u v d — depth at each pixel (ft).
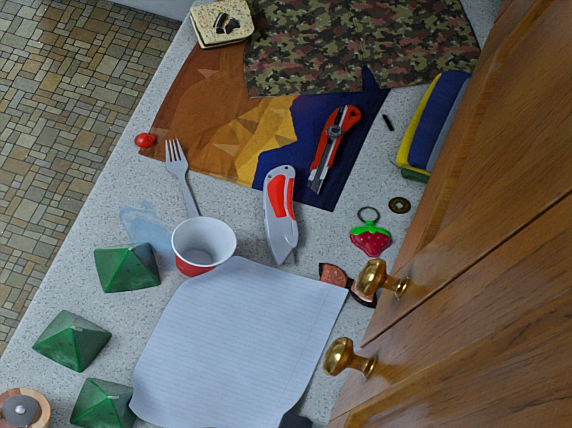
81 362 4.497
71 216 7.837
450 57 5.131
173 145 4.947
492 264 1.771
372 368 2.364
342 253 4.760
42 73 8.281
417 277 2.371
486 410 1.448
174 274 4.714
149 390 4.510
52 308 4.649
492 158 2.218
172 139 4.958
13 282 7.641
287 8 5.222
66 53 8.350
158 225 4.800
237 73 5.089
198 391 4.517
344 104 5.034
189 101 5.033
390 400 2.127
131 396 4.395
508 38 2.716
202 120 4.994
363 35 5.165
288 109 5.019
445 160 2.754
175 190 4.865
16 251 7.730
